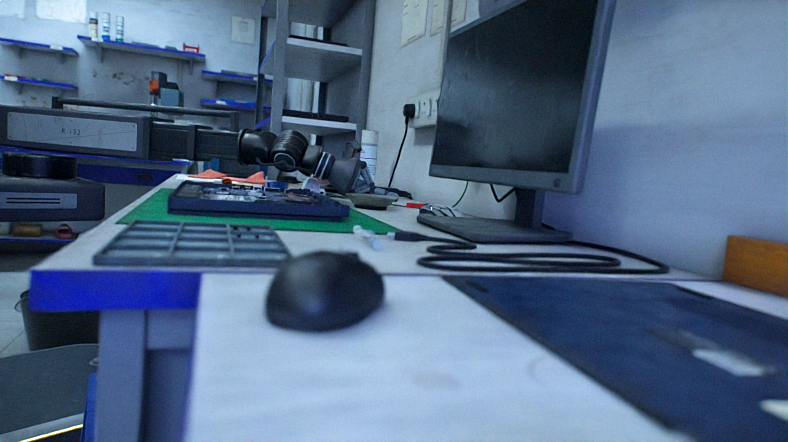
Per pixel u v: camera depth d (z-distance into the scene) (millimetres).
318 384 221
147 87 3970
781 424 219
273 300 289
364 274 317
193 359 237
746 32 578
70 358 1466
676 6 665
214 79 4076
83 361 1452
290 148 1108
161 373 461
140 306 397
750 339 340
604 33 582
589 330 326
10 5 3660
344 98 2341
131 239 495
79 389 1292
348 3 2251
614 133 751
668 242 656
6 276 3180
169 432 470
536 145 670
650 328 343
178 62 4002
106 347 412
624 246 723
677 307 412
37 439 1113
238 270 419
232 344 259
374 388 222
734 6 593
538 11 700
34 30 3718
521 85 719
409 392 221
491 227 778
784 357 309
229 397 203
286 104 4266
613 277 534
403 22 1632
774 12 552
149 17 3920
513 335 312
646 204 691
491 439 189
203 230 563
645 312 385
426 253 580
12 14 3669
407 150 1545
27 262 3558
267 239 534
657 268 579
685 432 172
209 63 4081
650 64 698
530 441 190
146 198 903
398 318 325
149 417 463
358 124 1968
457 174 881
